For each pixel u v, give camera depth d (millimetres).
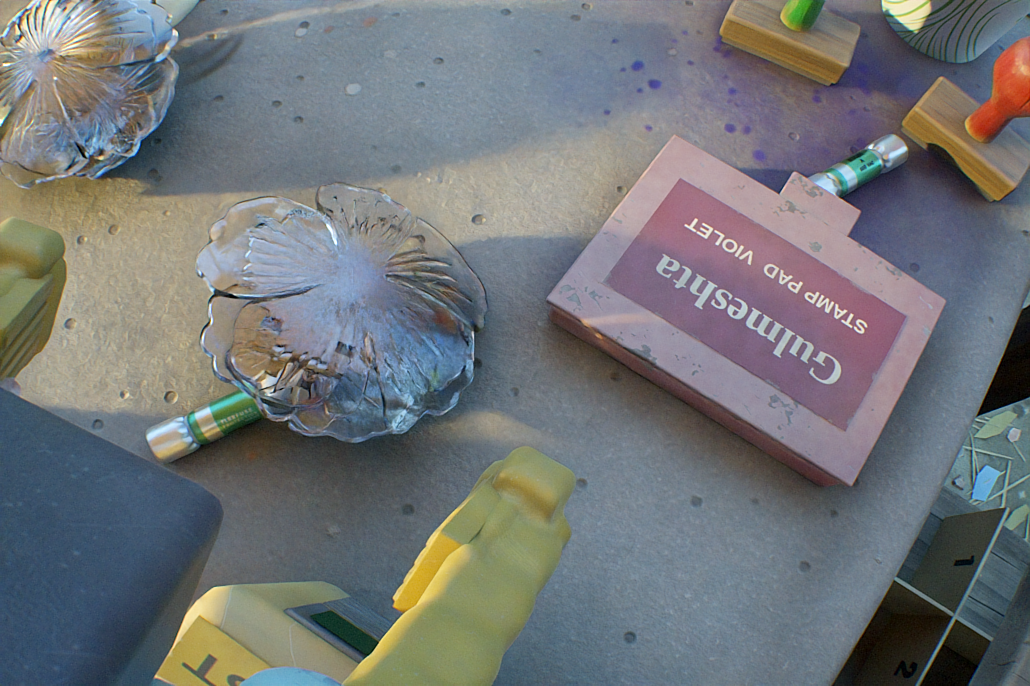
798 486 241
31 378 244
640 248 244
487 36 288
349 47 285
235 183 267
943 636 470
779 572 233
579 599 230
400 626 109
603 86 283
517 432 244
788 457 234
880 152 264
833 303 241
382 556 232
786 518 238
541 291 258
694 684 223
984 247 269
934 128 266
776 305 240
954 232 271
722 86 285
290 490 237
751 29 275
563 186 269
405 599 139
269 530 233
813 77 286
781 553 235
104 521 52
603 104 280
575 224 265
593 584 231
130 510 54
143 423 241
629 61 287
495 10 292
